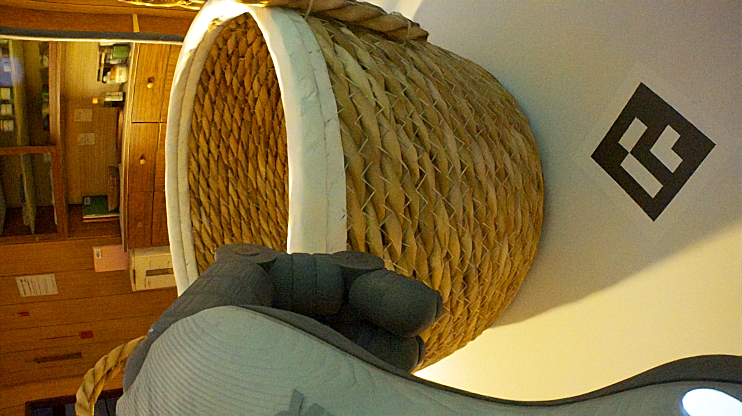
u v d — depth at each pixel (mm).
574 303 252
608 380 229
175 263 357
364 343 105
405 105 180
